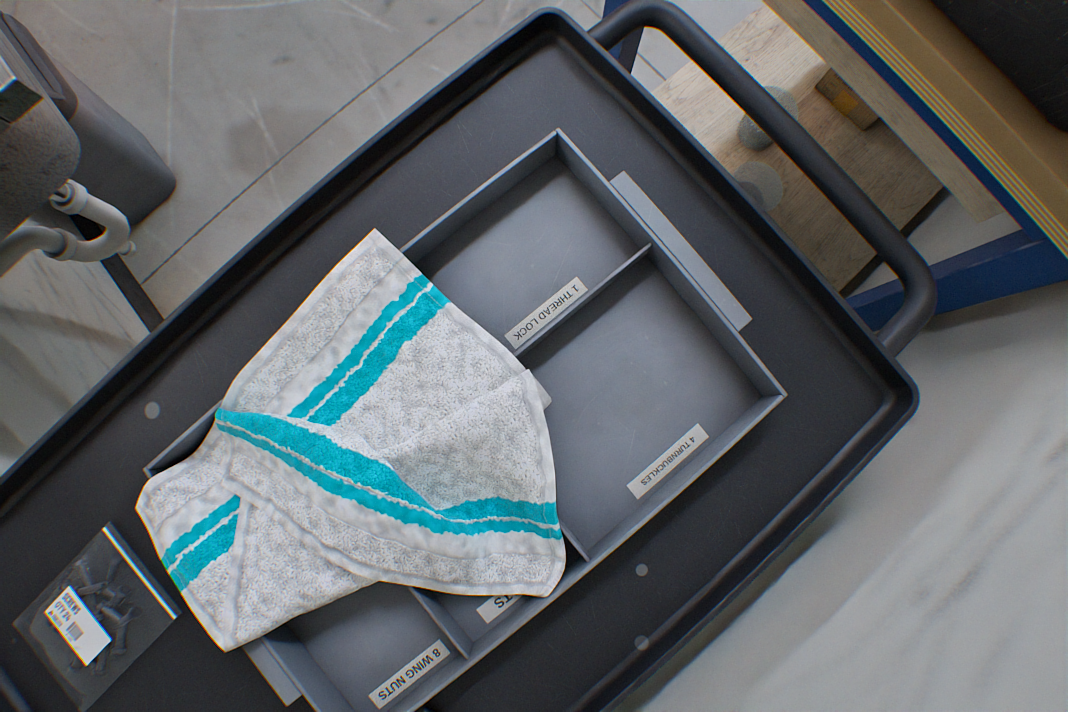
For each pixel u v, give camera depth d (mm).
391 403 360
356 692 361
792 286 394
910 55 363
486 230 395
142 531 377
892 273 940
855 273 1044
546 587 344
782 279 395
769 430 383
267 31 1323
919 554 341
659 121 393
